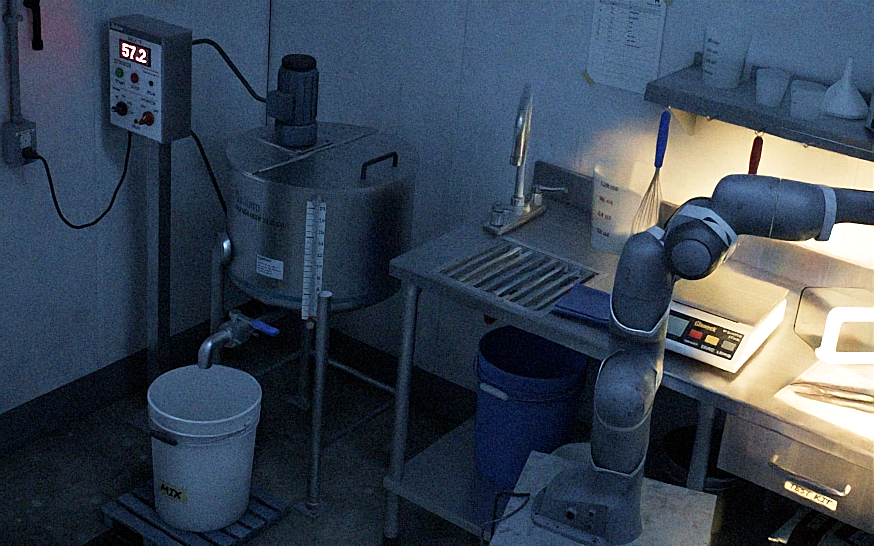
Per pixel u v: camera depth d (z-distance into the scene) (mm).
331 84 4058
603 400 2261
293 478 3732
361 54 3951
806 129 2843
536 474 2617
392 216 3415
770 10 3119
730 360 2710
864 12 2982
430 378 4104
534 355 3526
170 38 3398
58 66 3485
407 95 3879
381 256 3430
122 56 3490
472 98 3733
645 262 2232
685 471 3186
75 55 3524
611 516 2390
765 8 3125
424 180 3920
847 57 3032
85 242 3746
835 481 2552
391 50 3874
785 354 2841
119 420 3942
